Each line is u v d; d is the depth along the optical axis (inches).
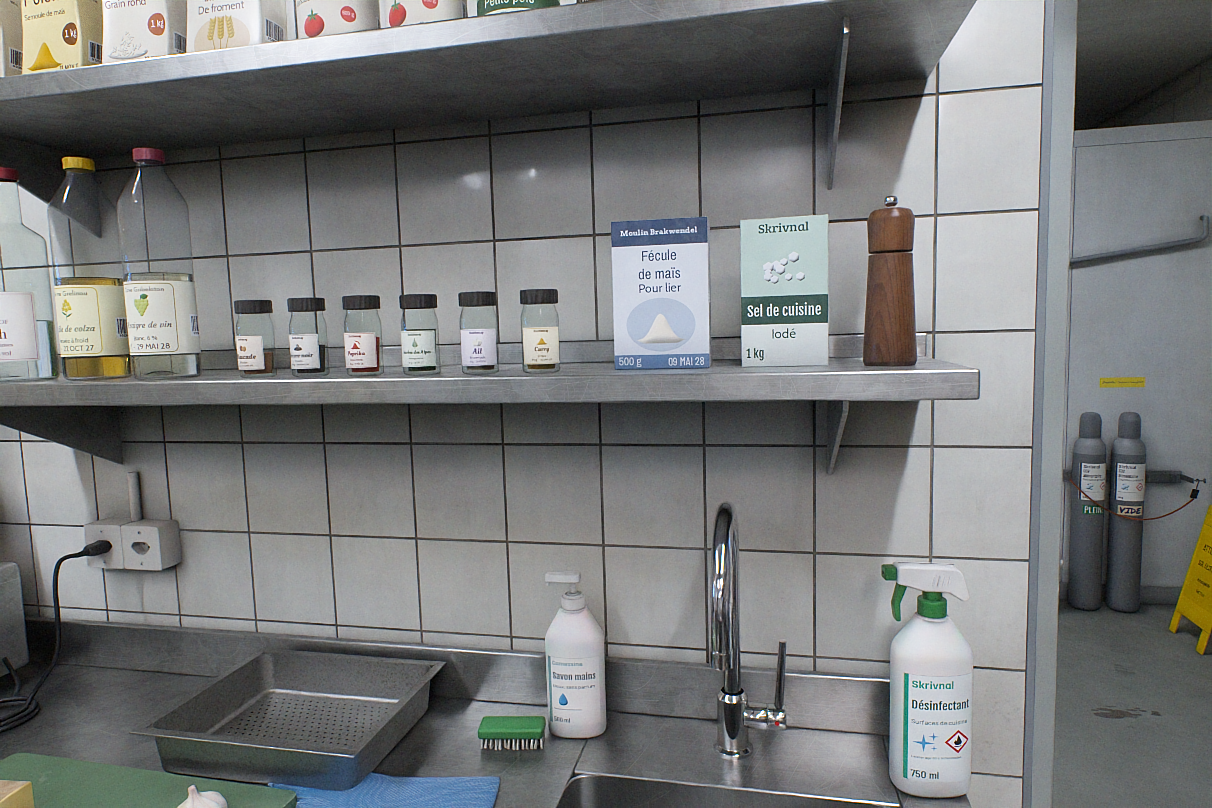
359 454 47.02
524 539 45.17
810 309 33.11
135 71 35.23
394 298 45.40
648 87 37.86
